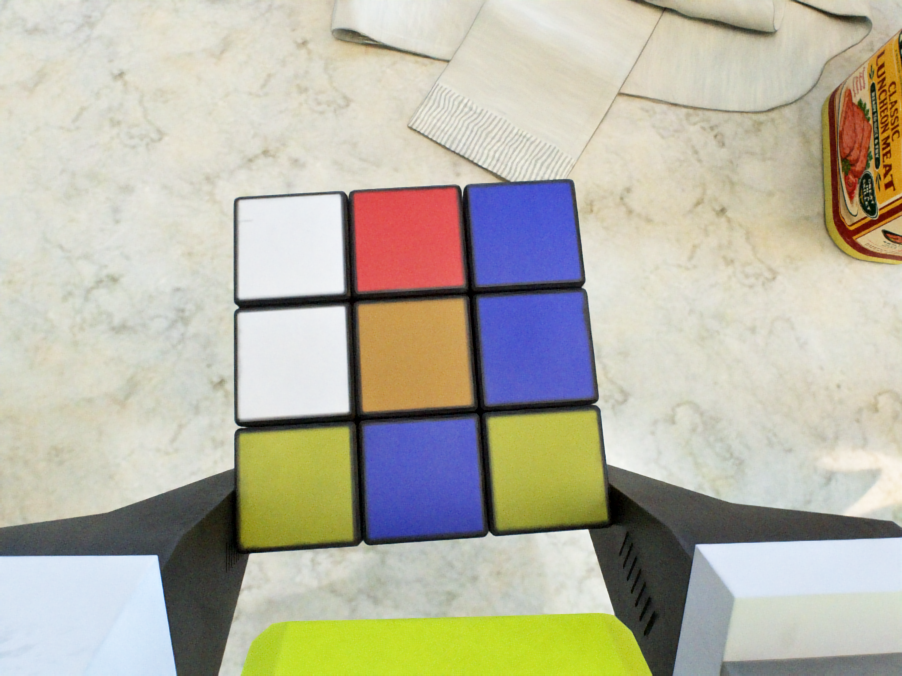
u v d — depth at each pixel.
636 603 0.105
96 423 0.258
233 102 0.293
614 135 0.302
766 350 0.284
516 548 0.259
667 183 0.298
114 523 0.094
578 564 0.259
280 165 0.287
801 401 0.280
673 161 0.301
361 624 0.053
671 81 0.307
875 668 0.076
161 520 0.096
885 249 0.280
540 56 0.299
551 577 0.257
